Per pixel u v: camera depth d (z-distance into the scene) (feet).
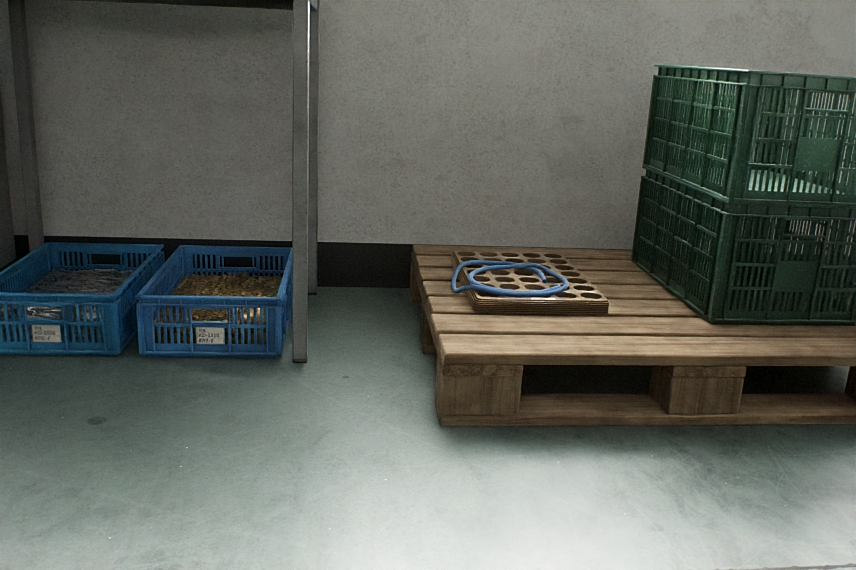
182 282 6.443
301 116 4.996
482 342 4.721
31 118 6.353
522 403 4.858
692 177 5.572
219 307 5.361
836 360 4.796
